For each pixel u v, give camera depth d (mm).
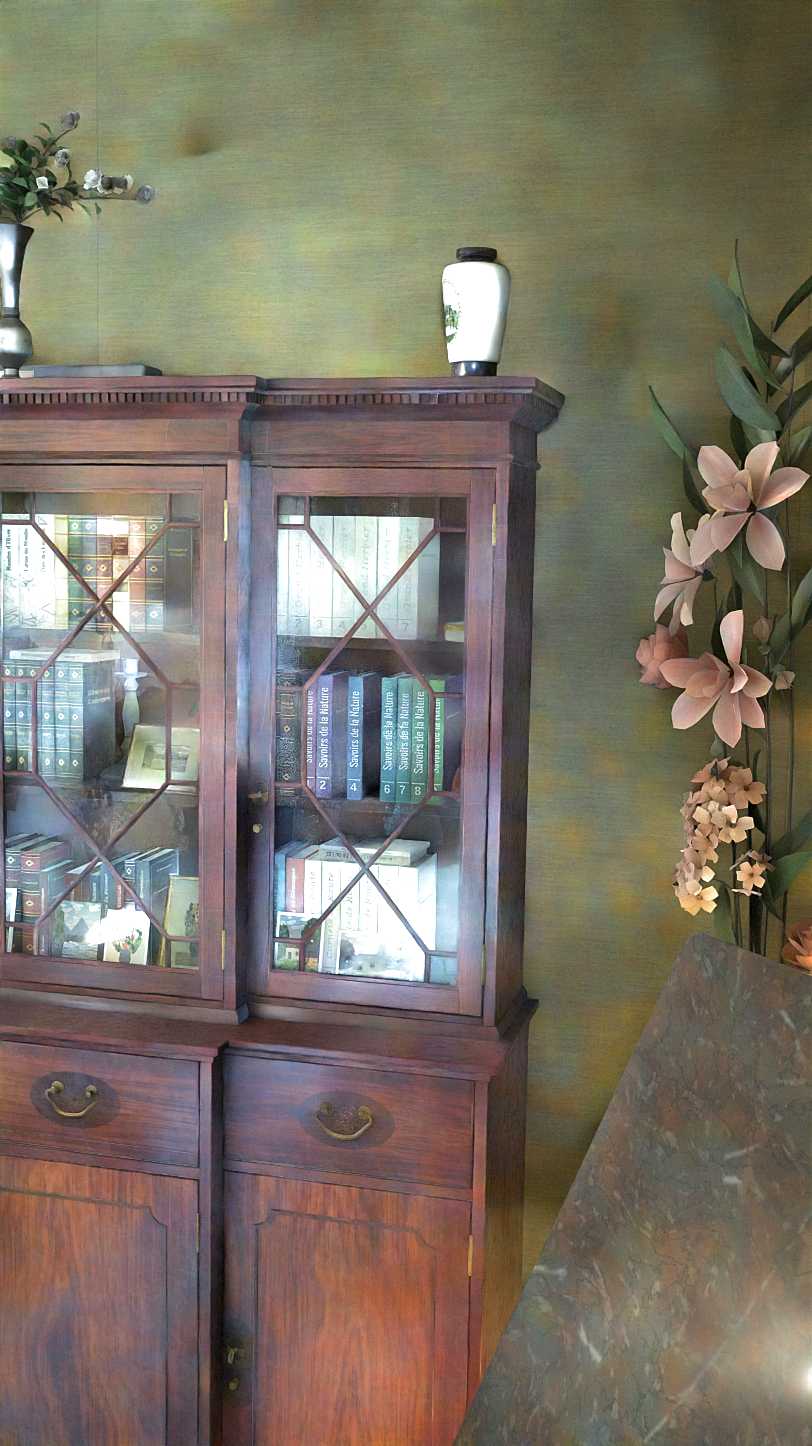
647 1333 2079
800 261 2587
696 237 2625
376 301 2777
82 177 2896
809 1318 1868
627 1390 2064
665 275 2645
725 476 2324
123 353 2911
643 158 2634
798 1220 1950
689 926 2750
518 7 2661
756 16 2565
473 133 2703
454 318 2540
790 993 2141
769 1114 2072
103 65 2863
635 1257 2163
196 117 2828
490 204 2708
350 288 2787
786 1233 1957
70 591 2719
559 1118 2848
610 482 2705
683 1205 2130
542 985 2830
